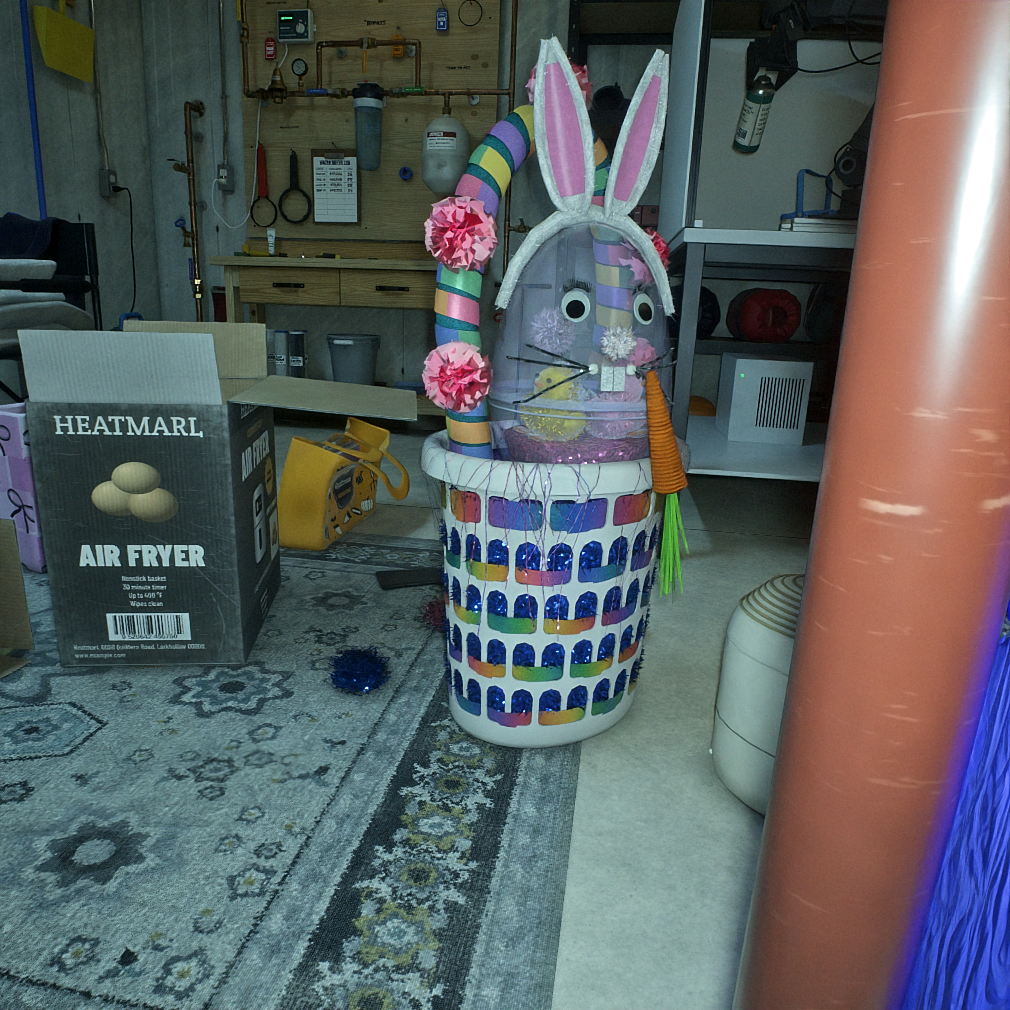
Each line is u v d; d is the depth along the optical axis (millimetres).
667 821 932
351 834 889
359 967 710
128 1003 660
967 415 230
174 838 868
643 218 2807
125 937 729
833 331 2857
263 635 1394
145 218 3462
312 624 1449
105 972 689
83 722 1090
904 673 256
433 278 3074
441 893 805
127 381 1121
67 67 2824
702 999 689
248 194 3384
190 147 3314
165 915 758
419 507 2273
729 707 971
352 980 696
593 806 956
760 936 319
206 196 3456
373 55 3142
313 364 3587
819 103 2479
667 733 1126
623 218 979
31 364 1094
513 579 986
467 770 1020
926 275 228
